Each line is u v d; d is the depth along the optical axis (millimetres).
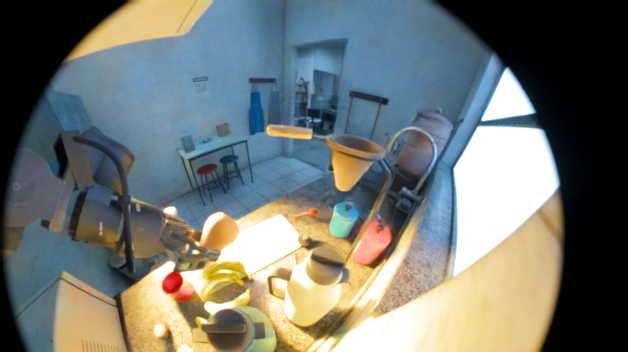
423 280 194
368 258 508
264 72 1804
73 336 173
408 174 767
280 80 2048
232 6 861
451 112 866
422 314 87
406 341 80
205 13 801
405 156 722
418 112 548
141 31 53
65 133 54
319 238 618
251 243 593
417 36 625
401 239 489
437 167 551
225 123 1958
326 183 884
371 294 323
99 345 233
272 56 1663
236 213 1998
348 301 456
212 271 446
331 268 219
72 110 508
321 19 1032
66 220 656
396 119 1348
